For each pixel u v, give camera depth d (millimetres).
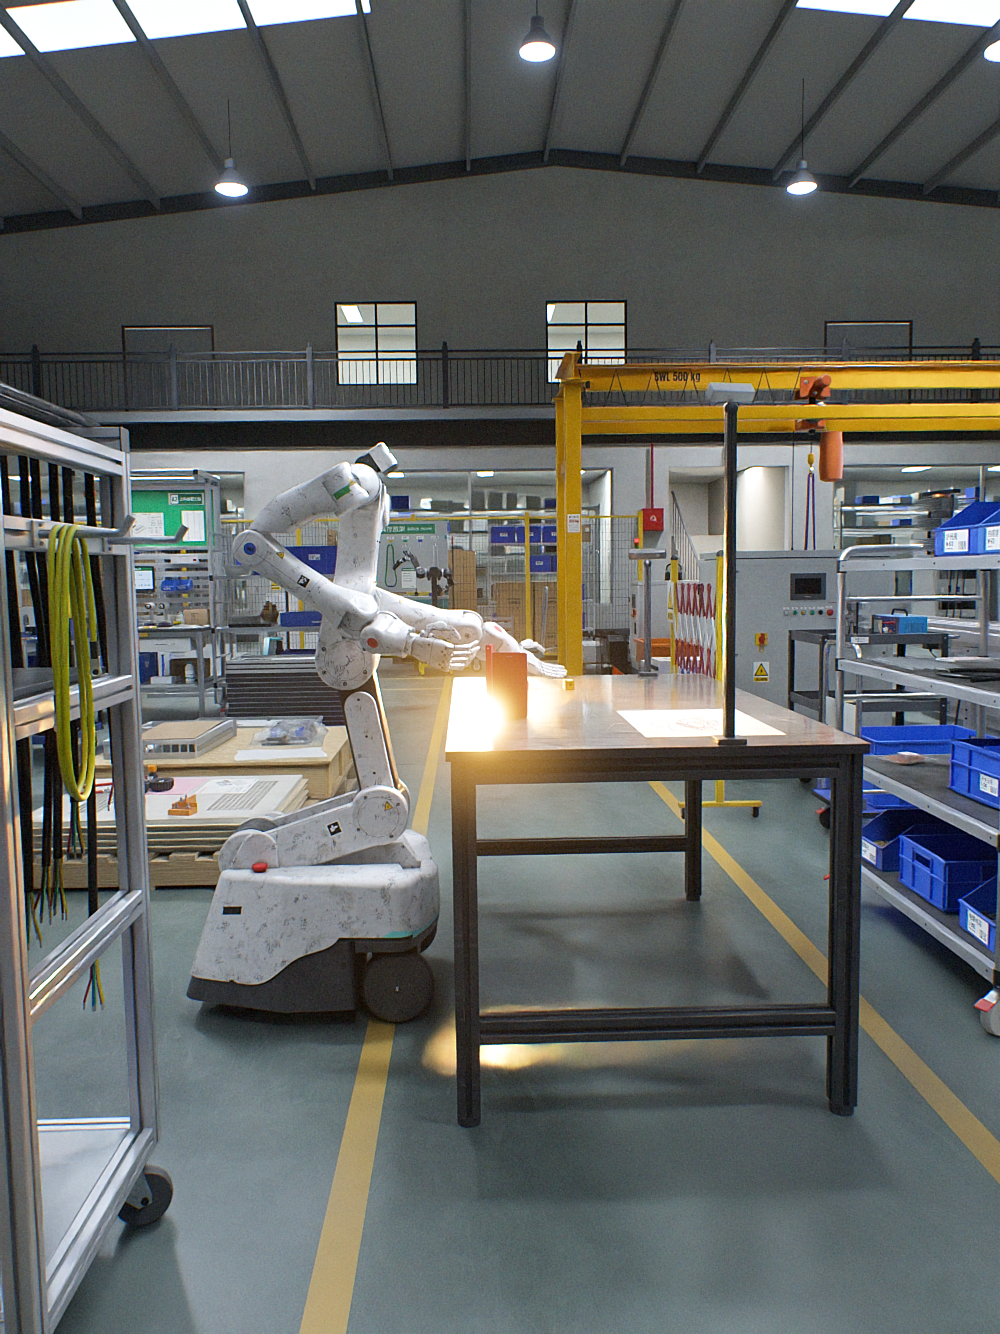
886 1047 2434
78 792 1345
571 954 3061
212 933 2621
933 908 2908
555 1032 2103
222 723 5305
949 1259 1684
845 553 3438
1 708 1242
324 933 2550
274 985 2551
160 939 3238
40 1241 1327
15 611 1792
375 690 2712
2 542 1252
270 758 4742
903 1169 1939
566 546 9836
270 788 4298
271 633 12908
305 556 8344
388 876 2579
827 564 5897
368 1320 1564
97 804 4035
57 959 1461
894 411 9850
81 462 1514
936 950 3053
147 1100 1792
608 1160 1983
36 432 1356
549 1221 1798
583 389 10172
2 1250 1298
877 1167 1947
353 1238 1758
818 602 5916
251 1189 1904
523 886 3738
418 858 2937
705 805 4713
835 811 2103
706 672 4959
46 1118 2167
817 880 3761
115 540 1606
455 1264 1689
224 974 2594
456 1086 2279
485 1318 1565
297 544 12496
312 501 2446
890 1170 1936
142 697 9973
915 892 3055
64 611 1311
